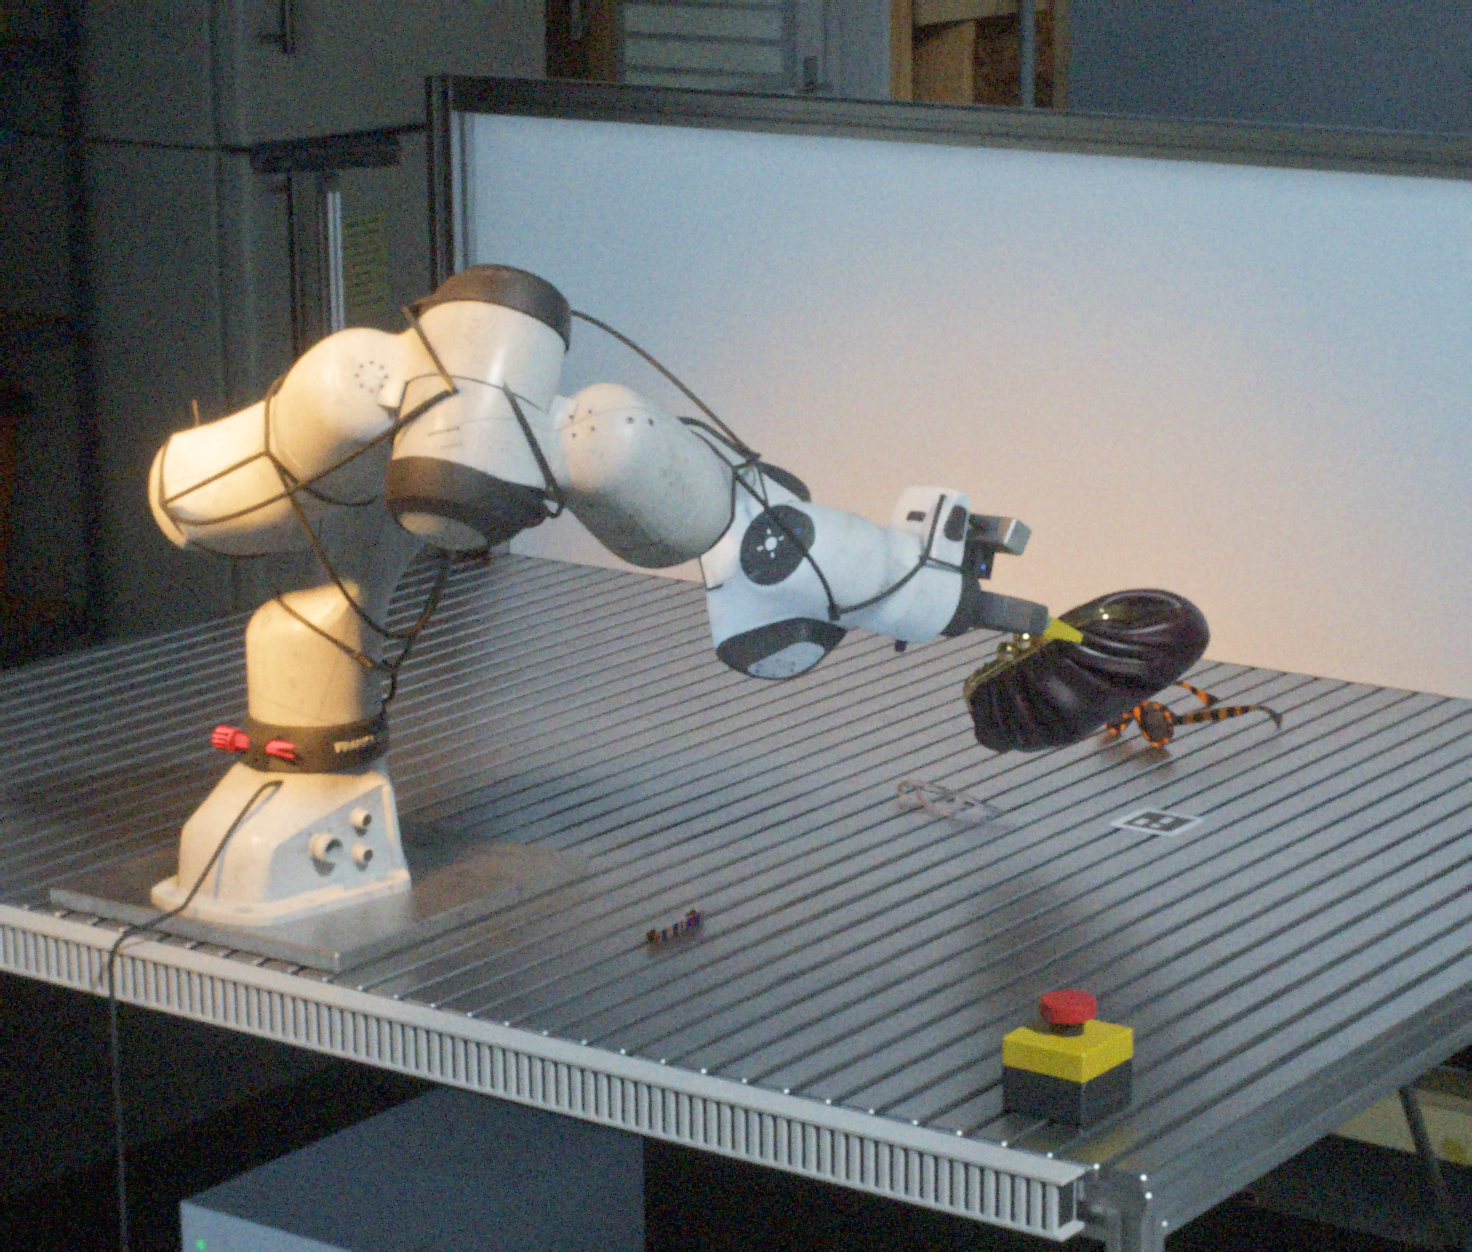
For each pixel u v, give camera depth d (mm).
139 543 5687
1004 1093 2720
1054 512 4086
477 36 5783
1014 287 4061
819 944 3091
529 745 3696
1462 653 3835
